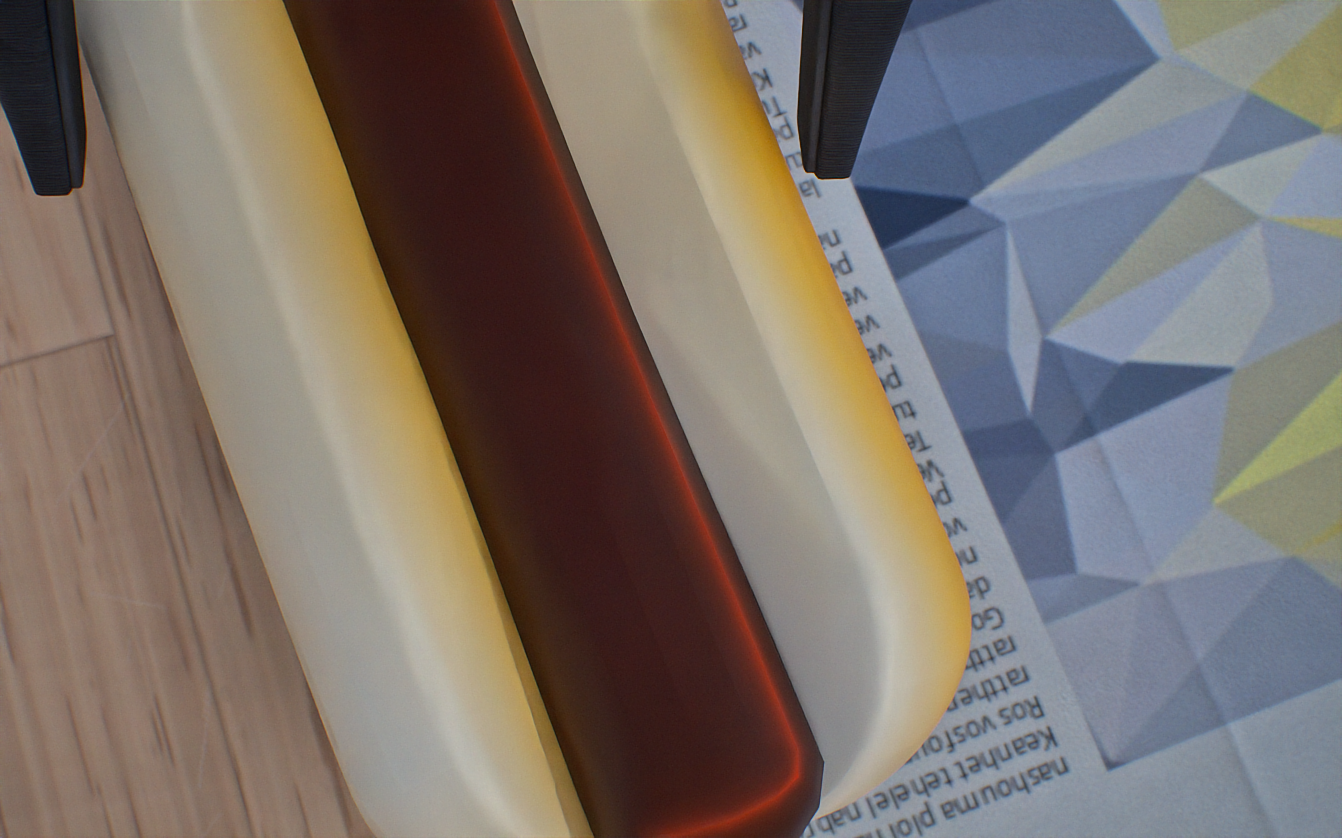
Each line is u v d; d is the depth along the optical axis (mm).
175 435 381
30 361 383
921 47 393
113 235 387
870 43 350
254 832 369
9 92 348
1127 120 391
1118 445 380
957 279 385
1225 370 382
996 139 390
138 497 379
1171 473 379
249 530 378
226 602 375
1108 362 383
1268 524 378
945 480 379
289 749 371
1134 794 369
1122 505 378
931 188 388
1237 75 392
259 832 369
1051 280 385
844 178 365
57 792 370
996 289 385
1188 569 376
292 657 374
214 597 376
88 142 390
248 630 375
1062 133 390
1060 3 395
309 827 369
